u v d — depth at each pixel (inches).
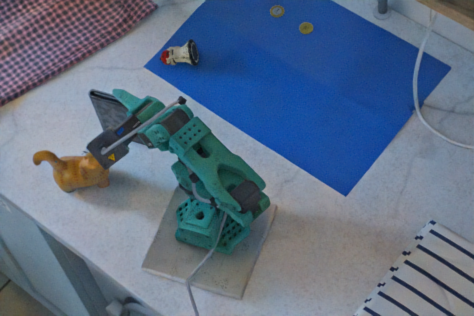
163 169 66.70
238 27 71.36
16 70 71.28
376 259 62.15
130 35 72.12
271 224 64.00
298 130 66.91
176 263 62.79
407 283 60.88
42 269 85.95
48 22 72.69
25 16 73.41
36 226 72.51
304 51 69.88
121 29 72.15
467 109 66.43
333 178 65.04
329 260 62.44
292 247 63.11
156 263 62.94
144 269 62.99
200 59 70.48
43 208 66.26
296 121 67.27
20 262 90.74
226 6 72.40
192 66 70.28
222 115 68.14
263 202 58.03
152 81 70.08
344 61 69.13
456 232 62.44
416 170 64.72
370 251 62.44
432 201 63.59
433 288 60.64
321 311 60.95
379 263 62.01
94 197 66.25
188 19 72.21
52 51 71.72
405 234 62.73
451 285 60.63
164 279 63.00
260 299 61.71
